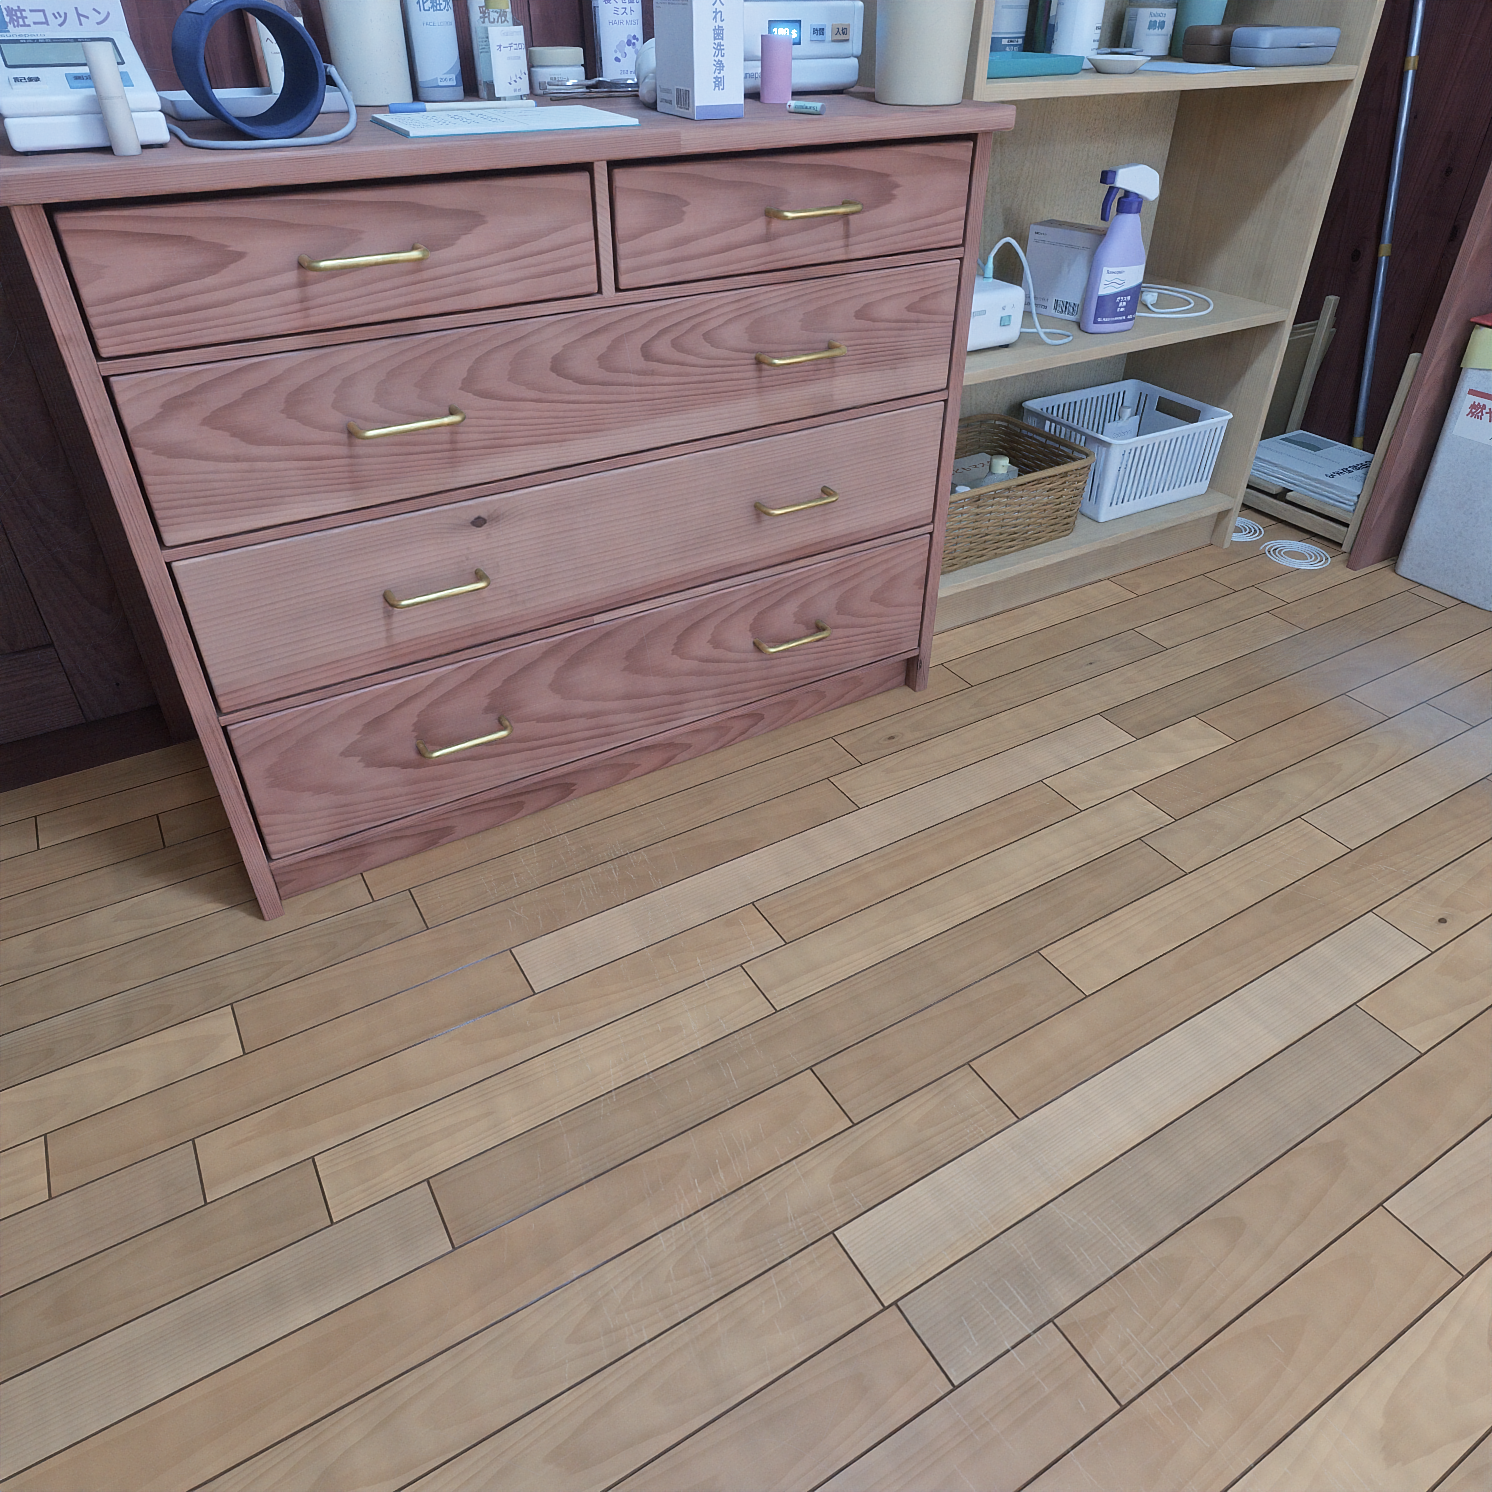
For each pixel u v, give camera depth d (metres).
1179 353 1.961
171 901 1.235
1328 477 2.027
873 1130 0.992
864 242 1.170
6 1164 0.961
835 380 1.241
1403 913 1.224
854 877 1.271
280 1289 0.870
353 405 0.978
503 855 1.302
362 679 1.122
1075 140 1.747
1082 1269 0.885
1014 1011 1.107
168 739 1.496
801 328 1.183
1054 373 1.985
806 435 1.259
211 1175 0.953
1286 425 2.327
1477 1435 0.785
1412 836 1.334
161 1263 0.888
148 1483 0.758
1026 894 1.248
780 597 1.364
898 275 1.214
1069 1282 0.876
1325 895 1.248
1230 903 1.237
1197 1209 0.929
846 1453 0.775
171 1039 1.074
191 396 0.907
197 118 1.011
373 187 0.903
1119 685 1.618
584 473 1.136
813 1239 0.906
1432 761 1.463
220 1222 0.917
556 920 1.211
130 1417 0.792
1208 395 1.935
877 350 1.251
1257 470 2.133
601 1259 0.891
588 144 0.950
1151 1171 0.958
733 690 1.403
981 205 1.225
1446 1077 1.041
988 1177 0.953
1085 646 1.712
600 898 1.241
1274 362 1.808
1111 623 1.774
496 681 1.206
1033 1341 0.839
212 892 1.247
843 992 1.127
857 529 1.375
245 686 1.058
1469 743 1.497
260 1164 0.962
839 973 1.148
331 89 1.118
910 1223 0.918
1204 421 1.844
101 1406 0.799
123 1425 0.788
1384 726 1.531
